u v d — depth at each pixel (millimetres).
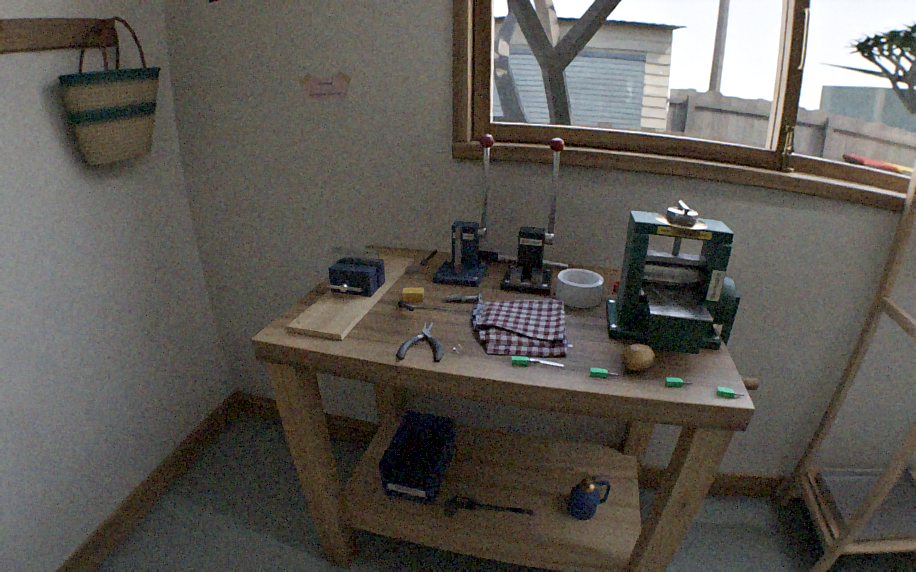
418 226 1224
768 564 1087
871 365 1044
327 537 1095
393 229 1246
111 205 1084
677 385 677
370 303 922
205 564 1113
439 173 1146
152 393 1302
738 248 1029
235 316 1553
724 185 976
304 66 1098
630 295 800
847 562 1027
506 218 1155
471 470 1258
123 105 941
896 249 864
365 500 1147
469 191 1147
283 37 1074
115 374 1150
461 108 1048
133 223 1173
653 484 1404
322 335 817
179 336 1415
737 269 1052
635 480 1199
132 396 1218
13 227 796
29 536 824
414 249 1251
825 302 1016
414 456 1301
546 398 699
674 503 756
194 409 1506
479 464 1279
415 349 787
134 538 1148
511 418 1433
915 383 1020
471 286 1028
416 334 833
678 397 654
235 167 1284
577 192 1080
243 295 1498
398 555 1210
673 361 745
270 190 1289
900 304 950
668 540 803
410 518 1098
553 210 1001
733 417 632
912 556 976
